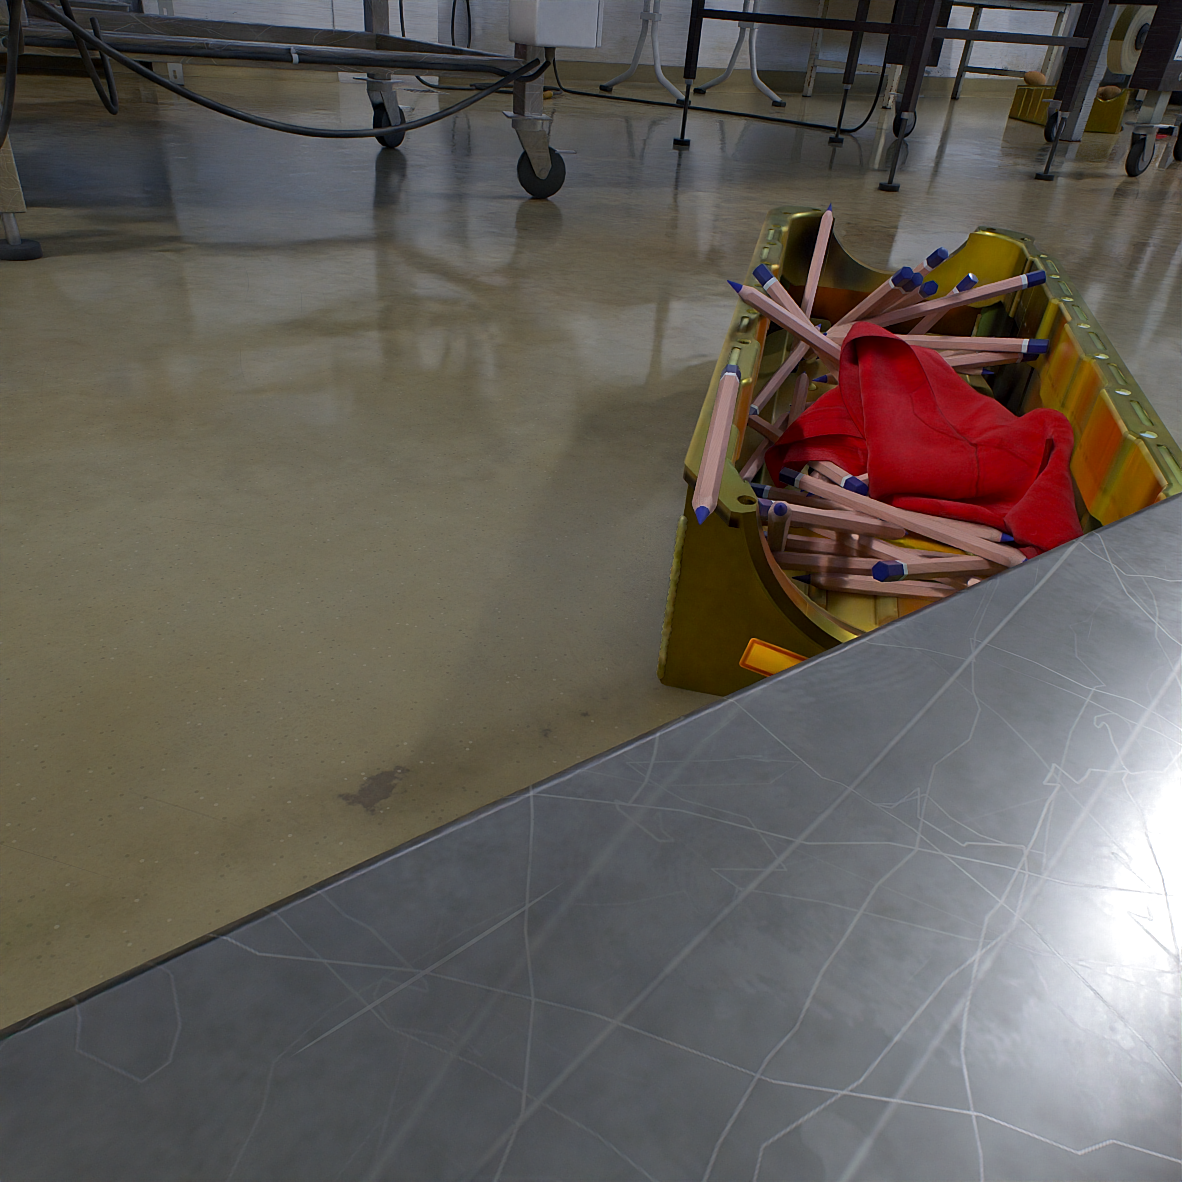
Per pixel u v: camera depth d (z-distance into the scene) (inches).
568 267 52.67
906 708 4.65
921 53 81.45
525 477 28.94
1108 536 6.48
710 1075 2.96
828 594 22.41
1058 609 5.59
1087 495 22.01
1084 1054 3.14
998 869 3.79
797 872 3.69
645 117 129.28
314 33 77.03
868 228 70.09
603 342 41.36
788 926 3.47
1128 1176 2.82
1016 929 3.54
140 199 58.08
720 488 17.21
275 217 57.22
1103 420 21.93
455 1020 3.05
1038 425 24.98
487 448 30.58
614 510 27.49
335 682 19.66
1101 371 23.44
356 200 63.86
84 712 18.30
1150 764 4.43
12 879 14.91
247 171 69.43
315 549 24.23
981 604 5.57
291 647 20.58
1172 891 3.77
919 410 25.42
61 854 15.39
